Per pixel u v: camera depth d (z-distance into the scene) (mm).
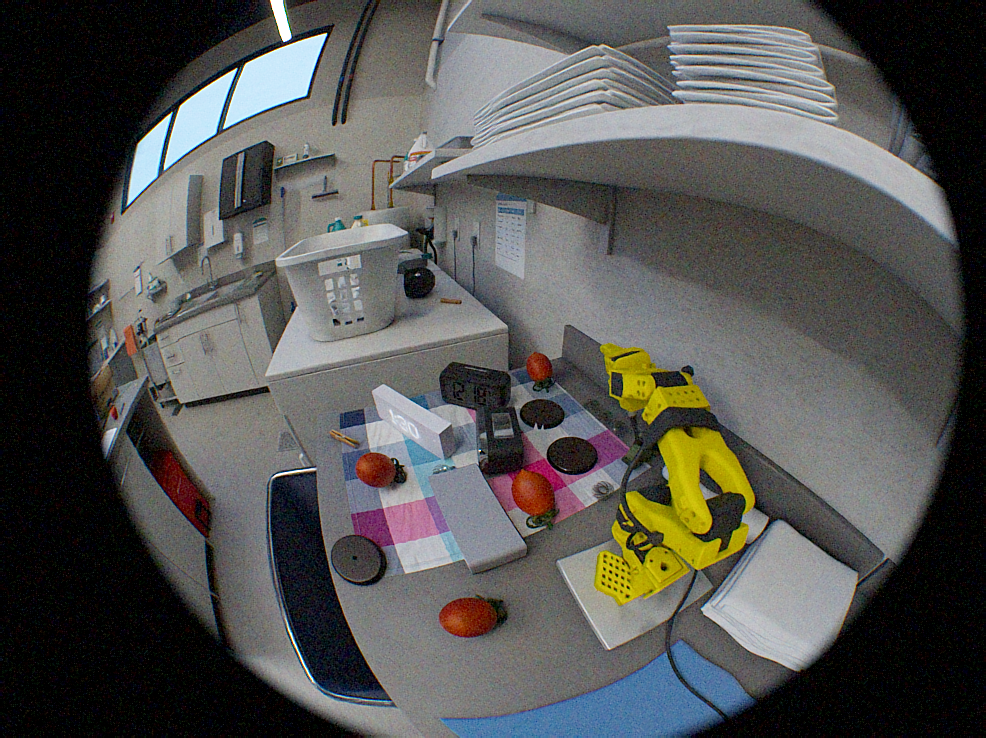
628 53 362
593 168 264
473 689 99
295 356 598
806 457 254
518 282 966
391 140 2005
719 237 370
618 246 567
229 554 413
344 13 849
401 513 349
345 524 305
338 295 635
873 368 150
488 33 338
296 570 284
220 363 1364
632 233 527
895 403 96
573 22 284
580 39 351
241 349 1477
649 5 171
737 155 88
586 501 393
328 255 557
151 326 845
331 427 486
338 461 414
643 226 499
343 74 1363
